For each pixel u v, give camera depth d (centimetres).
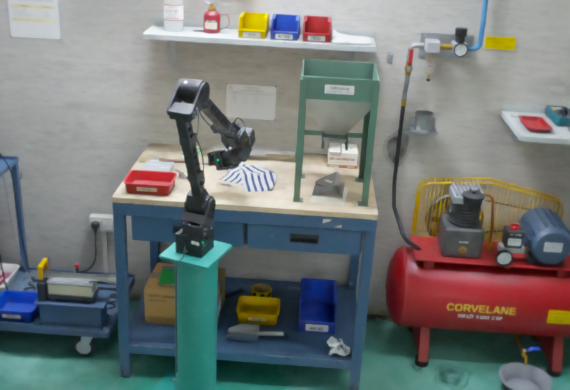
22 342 313.6
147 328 299.6
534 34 292.0
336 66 273.4
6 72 311.5
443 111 306.5
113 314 309.8
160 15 298.2
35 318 304.4
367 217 260.4
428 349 308.9
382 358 314.6
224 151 263.0
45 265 297.5
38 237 341.6
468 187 299.5
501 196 319.6
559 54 294.5
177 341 247.2
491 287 295.6
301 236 265.5
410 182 319.7
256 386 293.3
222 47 301.7
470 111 305.8
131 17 299.2
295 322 308.7
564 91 300.1
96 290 299.3
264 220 263.4
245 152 257.0
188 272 233.5
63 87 312.5
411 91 304.0
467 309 296.6
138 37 302.2
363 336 279.8
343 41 279.5
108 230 333.6
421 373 306.1
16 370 295.8
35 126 320.2
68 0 298.1
